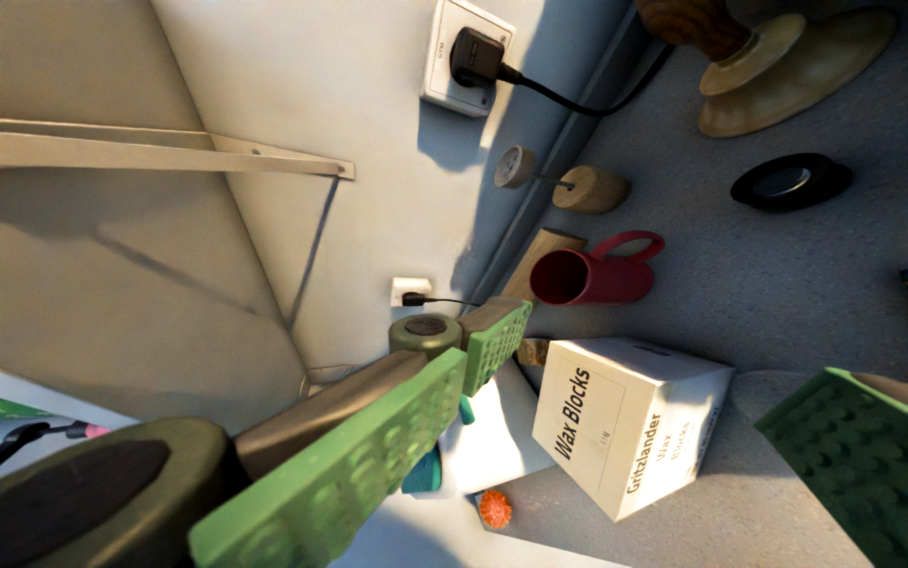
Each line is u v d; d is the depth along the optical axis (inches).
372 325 22.73
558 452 8.21
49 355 4.97
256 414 14.65
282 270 15.40
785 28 5.20
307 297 17.83
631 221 10.10
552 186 13.93
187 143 8.26
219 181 10.31
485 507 17.00
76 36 5.23
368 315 21.33
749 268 6.93
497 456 11.10
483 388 14.25
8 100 4.29
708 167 7.84
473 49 7.79
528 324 16.31
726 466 7.23
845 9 5.64
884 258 5.12
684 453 6.99
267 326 15.82
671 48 8.90
